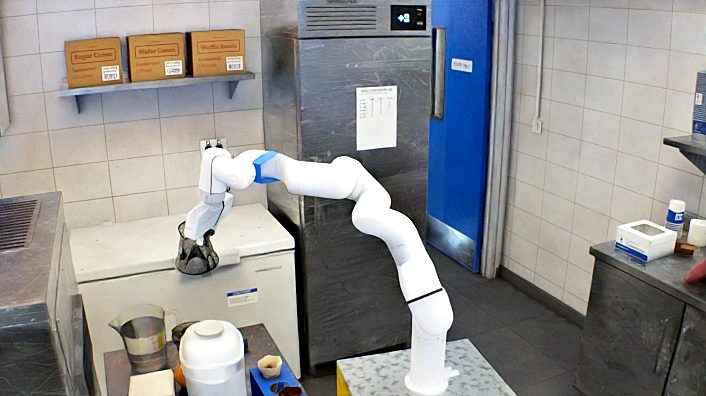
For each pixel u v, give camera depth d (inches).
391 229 57.22
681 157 109.51
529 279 160.59
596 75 127.94
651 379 92.49
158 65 106.82
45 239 48.72
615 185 127.44
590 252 102.94
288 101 109.79
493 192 164.72
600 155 130.55
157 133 120.88
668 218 105.67
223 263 104.65
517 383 121.82
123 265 99.05
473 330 143.95
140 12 112.33
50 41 106.21
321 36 101.97
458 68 168.68
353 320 121.63
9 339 37.34
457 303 157.79
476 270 175.51
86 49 100.23
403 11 107.00
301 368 128.66
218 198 61.12
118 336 102.07
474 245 173.63
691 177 107.82
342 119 107.99
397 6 106.21
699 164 101.91
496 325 145.99
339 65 104.77
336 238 114.45
